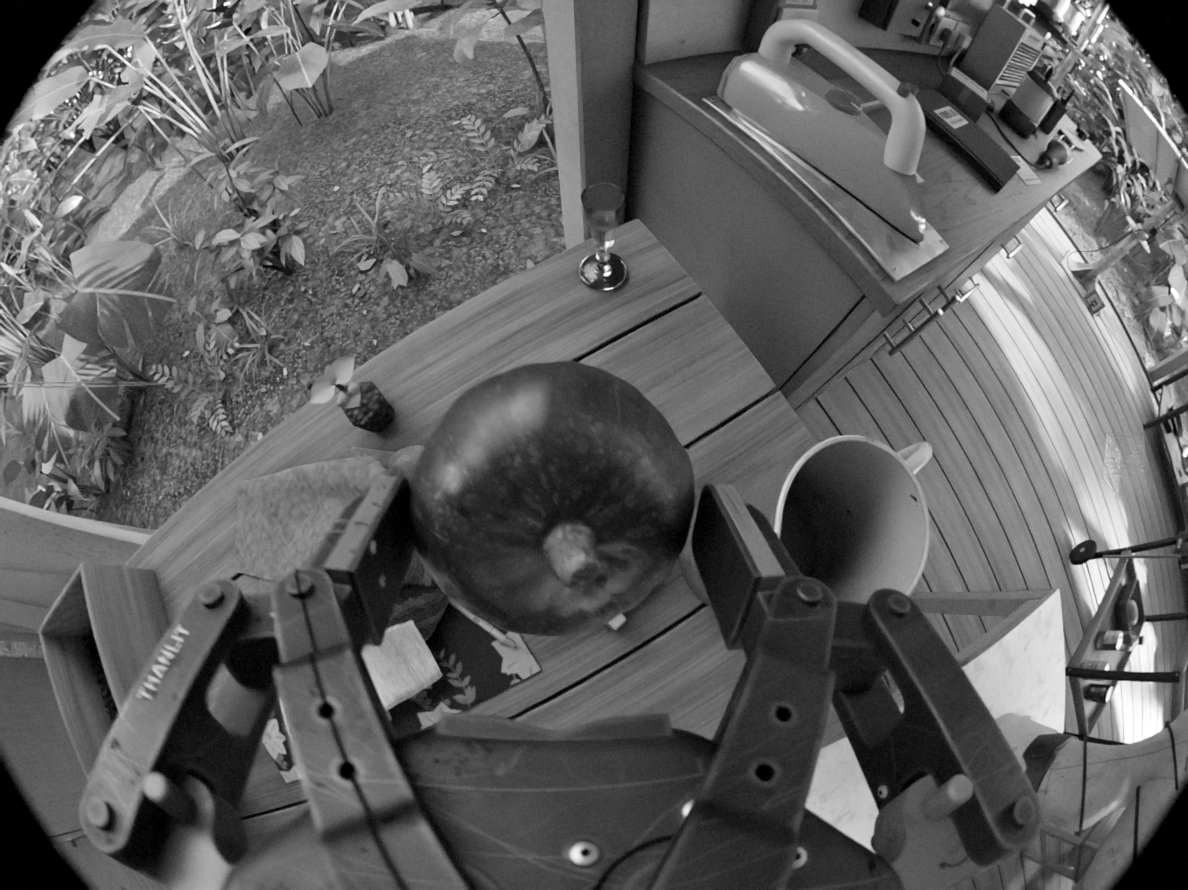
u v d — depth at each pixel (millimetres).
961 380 1311
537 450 87
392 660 332
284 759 326
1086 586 1084
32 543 358
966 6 391
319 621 59
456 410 97
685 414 425
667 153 545
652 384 433
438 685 358
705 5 373
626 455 92
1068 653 1015
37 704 308
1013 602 499
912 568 202
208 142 1668
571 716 355
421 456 102
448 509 89
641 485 94
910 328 727
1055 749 243
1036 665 391
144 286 1021
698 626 375
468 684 359
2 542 248
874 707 69
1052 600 415
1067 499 1187
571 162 615
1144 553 1089
